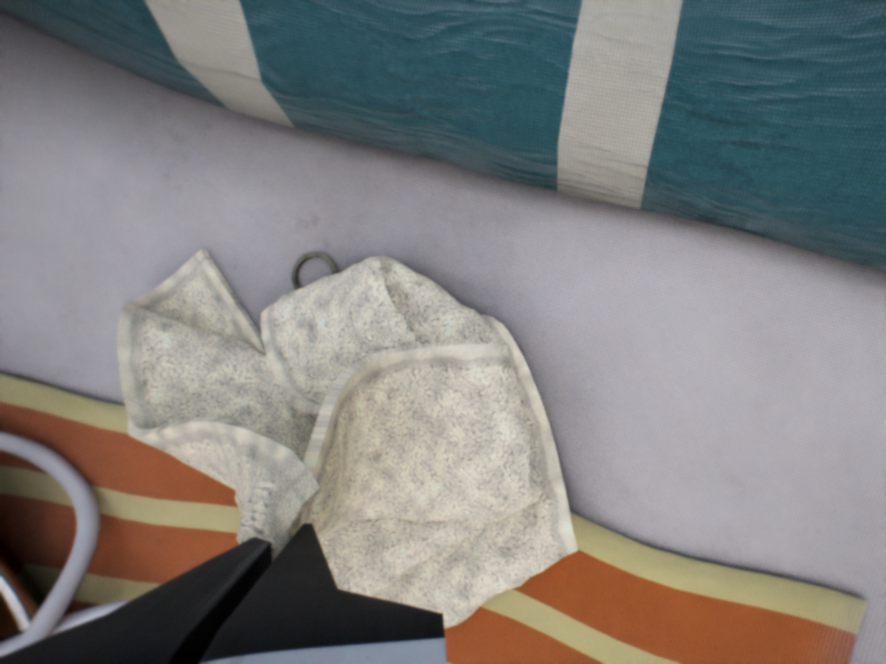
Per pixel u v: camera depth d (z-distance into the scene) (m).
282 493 0.124
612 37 0.167
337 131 0.208
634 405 0.212
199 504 0.262
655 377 0.209
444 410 0.188
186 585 0.095
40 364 0.274
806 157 0.167
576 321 0.213
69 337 0.269
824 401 0.197
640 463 0.215
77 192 0.258
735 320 0.201
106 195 0.255
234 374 0.223
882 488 0.196
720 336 0.202
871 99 0.160
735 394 0.204
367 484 0.205
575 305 0.213
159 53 0.196
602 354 0.213
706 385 0.206
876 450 0.195
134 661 0.075
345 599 0.090
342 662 0.072
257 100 0.204
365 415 0.188
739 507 0.208
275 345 0.216
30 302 0.271
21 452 0.266
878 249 0.175
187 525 0.265
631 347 0.210
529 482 0.190
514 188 0.213
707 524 0.212
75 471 0.271
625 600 0.219
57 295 0.268
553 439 0.220
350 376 0.170
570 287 0.212
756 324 0.199
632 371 0.211
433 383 0.185
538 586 0.227
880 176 0.165
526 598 0.229
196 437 0.180
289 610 0.085
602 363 0.213
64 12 0.199
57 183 0.259
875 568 0.200
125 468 0.268
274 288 0.241
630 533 0.219
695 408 0.207
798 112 0.163
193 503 0.262
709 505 0.211
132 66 0.216
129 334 0.211
